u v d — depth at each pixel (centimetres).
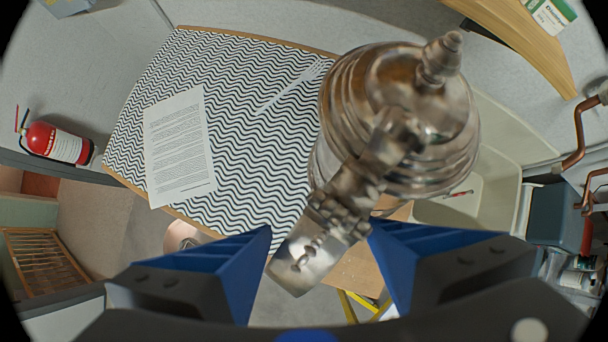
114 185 109.4
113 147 48.0
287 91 48.6
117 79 86.7
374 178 9.4
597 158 19.8
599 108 14.4
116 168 46.8
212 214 44.5
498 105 38.2
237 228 44.0
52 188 135.9
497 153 54.3
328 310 119.4
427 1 26.8
